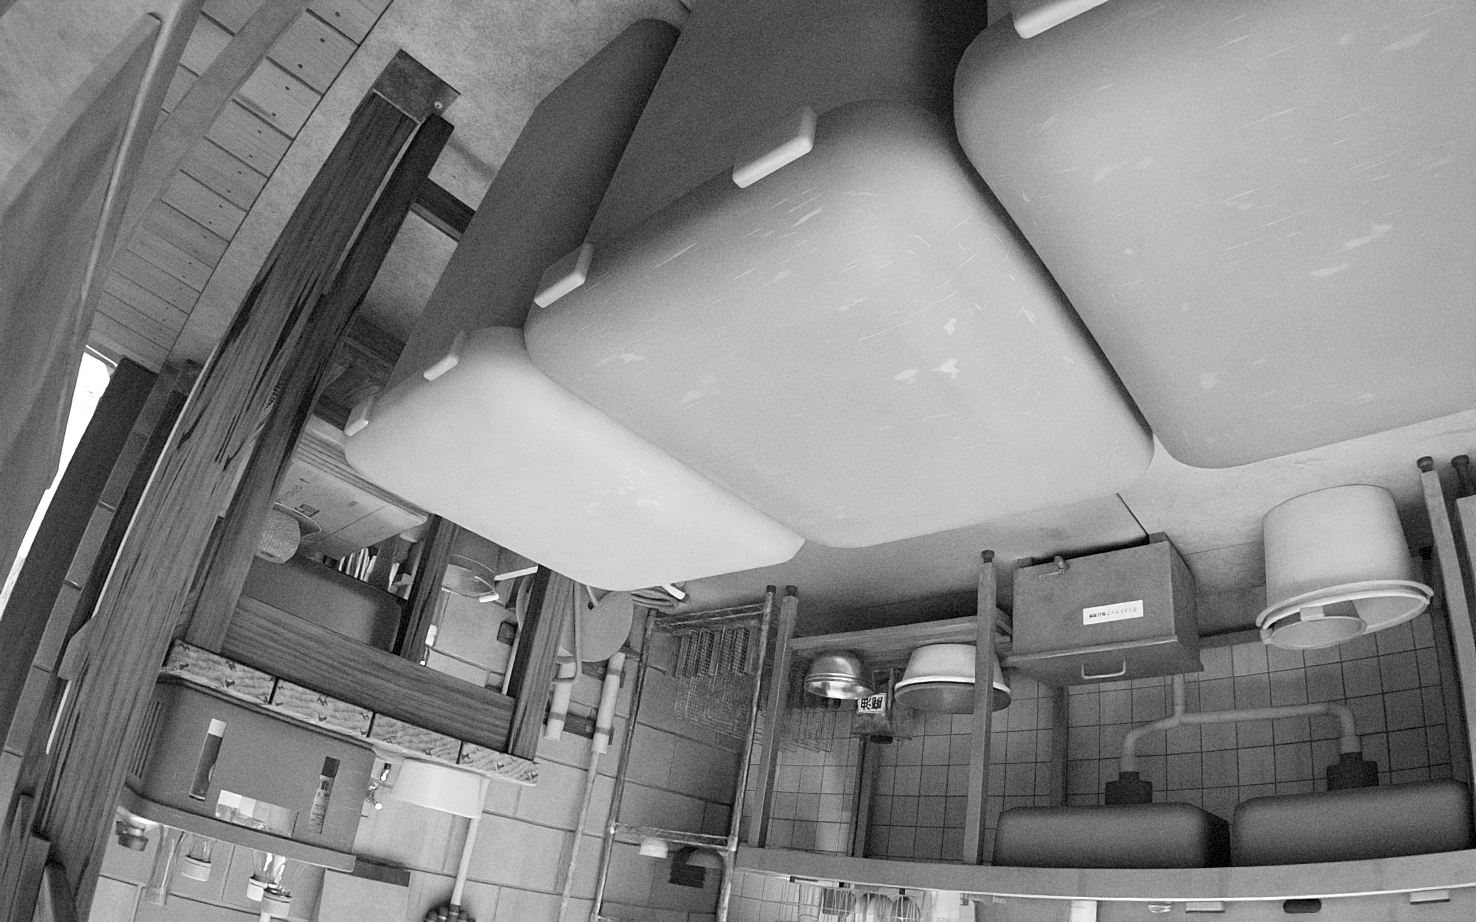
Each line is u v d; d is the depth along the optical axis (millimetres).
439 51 944
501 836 2212
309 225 813
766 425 561
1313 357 398
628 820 2564
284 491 952
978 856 1675
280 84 994
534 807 2320
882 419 532
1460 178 272
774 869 1987
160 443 1681
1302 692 1794
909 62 425
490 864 2160
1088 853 1523
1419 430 1278
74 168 115
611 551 823
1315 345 389
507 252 708
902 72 418
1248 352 407
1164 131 300
